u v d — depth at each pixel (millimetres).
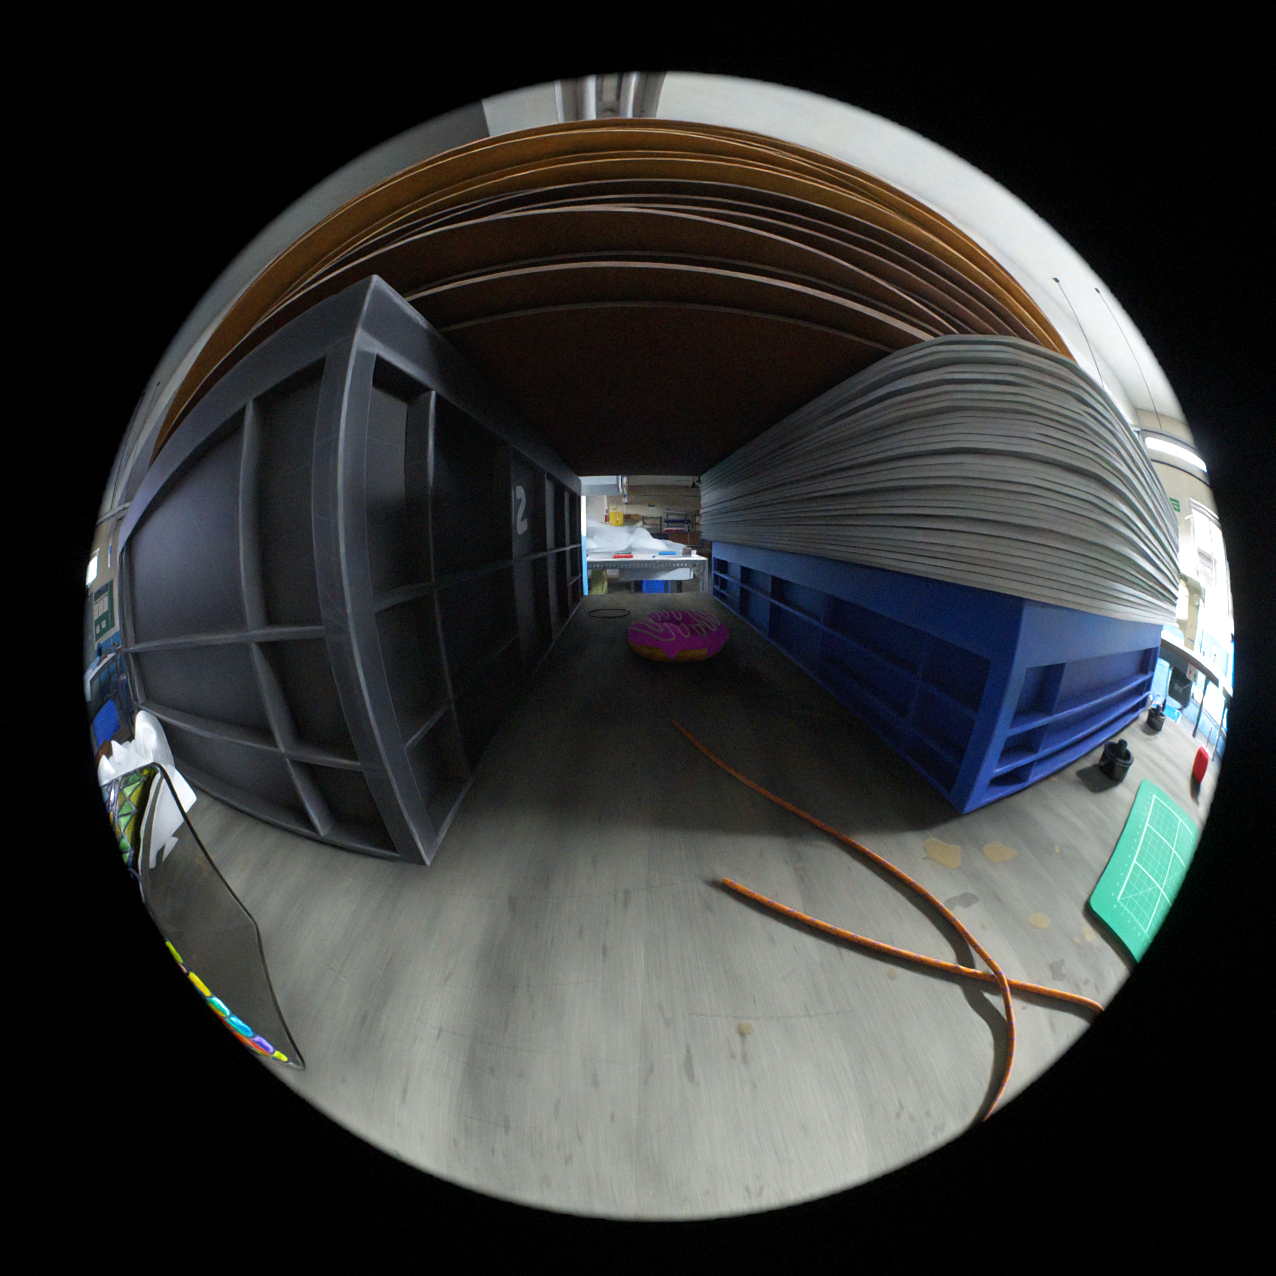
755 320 125
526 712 268
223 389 51
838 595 259
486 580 238
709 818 164
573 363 174
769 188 81
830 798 171
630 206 83
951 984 63
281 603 95
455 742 163
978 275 84
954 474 107
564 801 175
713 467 496
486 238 79
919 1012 58
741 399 235
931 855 122
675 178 81
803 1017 70
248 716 106
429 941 90
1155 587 77
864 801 165
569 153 65
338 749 106
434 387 118
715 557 658
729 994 82
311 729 110
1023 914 75
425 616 146
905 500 138
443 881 118
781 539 292
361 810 122
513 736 234
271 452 78
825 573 276
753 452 332
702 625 375
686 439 365
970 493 108
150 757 81
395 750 108
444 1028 60
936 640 168
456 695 163
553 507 459
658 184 78
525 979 84
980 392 89
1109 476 61
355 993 58
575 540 599
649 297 118
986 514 101
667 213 79
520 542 317
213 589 88
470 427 179
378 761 101
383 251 61
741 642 439
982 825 130
